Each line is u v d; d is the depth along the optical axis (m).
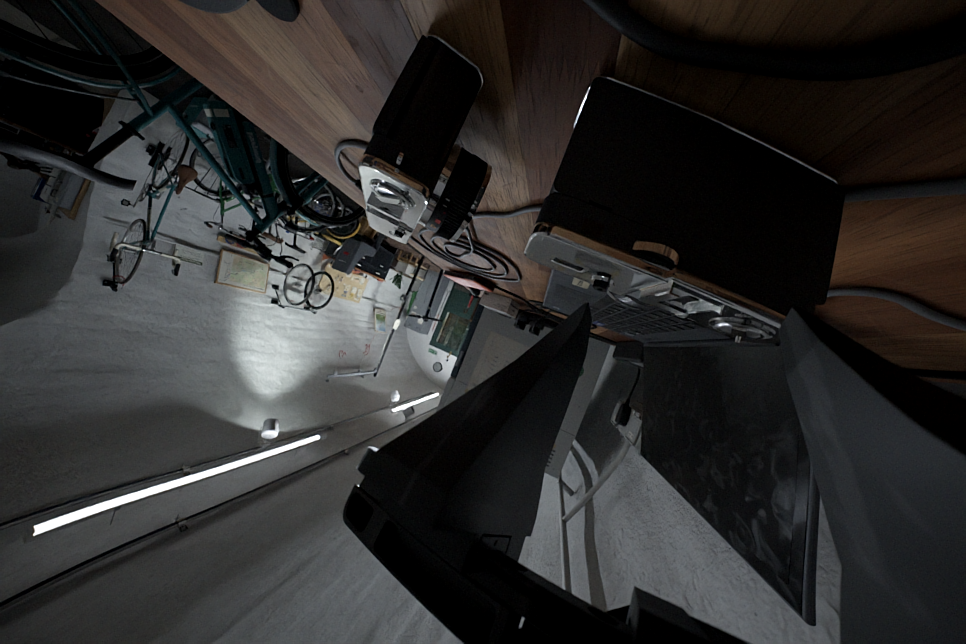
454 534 0.050
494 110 0.119
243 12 0.104
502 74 0.099
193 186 2.638
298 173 2.961
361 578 1.177
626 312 0.315
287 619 0.964
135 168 2.155
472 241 0.319
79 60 0.595
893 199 0.073
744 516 0.205
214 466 1.929
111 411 1.701
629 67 0.077
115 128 2.002
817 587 0.201
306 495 2.034
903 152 0.061
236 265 3.180
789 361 0.057
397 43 0.100
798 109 0.065
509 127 0.126
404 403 4.996
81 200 1.923
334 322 4.872
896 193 0.068
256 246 1.266
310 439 2.624
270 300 3.679
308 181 1.425
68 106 2.530
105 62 0.633
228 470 1.842
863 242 0.093
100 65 0.623
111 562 1.085
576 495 0.888
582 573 0.525
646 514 0.518
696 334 0.286
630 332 0.432
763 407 0.203
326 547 1.479
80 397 1.598
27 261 1.790
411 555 0.061
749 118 0.075
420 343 7.269
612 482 0.745
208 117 0.917
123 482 1.435
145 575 1.081
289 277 3.967
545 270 0.339
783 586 0.156
